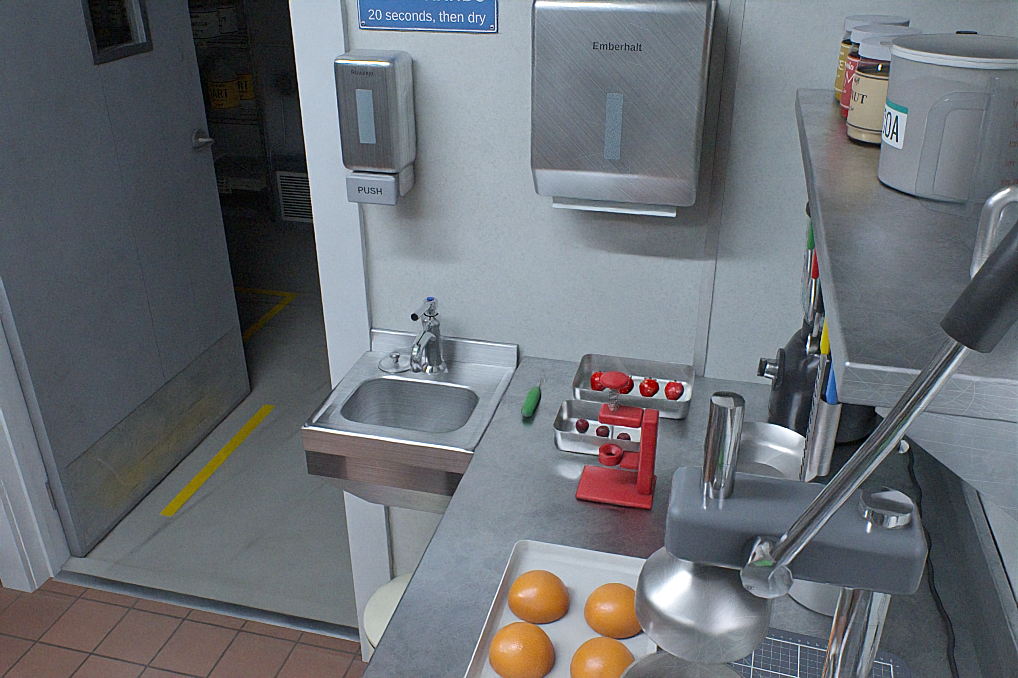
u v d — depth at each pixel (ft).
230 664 7.045
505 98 4.786
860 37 3.513
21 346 7.133
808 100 4.040
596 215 4.953
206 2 16.646
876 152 3.243
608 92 4.245
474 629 3.435
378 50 4.760
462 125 4.916
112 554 8.222
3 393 7.138
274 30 14.463
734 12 4.303
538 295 5.269
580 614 3.494
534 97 4.351
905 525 1.800
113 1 15.433
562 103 4.324
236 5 16.522
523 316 5.358
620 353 5.304
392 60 4.569
